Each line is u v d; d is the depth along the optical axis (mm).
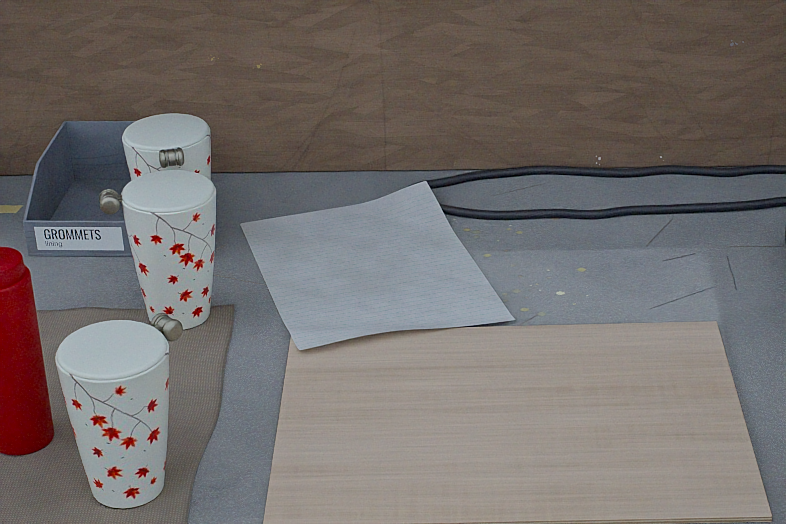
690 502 1337
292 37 1837
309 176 1906
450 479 1377
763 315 1597
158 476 1367
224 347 1583
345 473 1390
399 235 1769
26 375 1406
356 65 1849
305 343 1570
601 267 1692
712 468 1376
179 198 1548
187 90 1874
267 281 1693
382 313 1626
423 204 1812
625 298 1636
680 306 1618
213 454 1433
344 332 1586
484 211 1790
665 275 1672
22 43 1859
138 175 1686
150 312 1610
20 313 1380
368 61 1846
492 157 1893
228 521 1350
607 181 1863
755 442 1416
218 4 1824
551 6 1803
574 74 1839
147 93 1879
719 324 1586
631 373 1506
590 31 1814
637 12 1801
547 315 1613
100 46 1855
